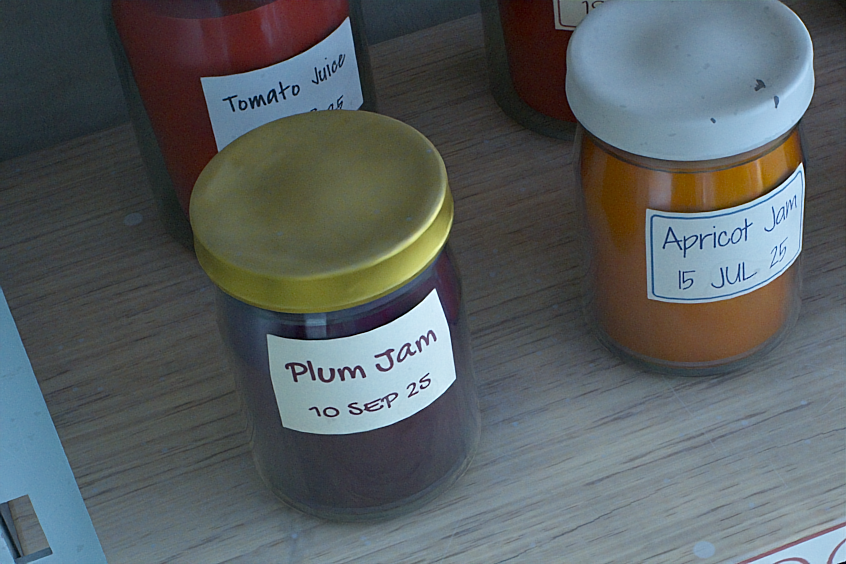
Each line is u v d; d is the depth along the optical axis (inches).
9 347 15.18
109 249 26.40
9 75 27.41
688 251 21.97
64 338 25.28
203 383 24.48
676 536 22.17
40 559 17.07
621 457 23.05
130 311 25.52
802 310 24.47
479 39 28.95
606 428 23.38
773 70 21.10
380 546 22.43
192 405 24.24
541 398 23.81
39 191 27.40
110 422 24.16
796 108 21.13
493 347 24.48
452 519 22.62
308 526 22.73
